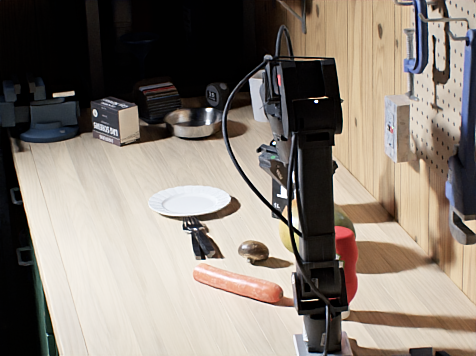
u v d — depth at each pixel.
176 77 3.827
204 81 3.777
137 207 2.825
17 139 3.289
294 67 2.089
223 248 2.601
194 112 3.330
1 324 4.394
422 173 2.517
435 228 2.481
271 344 2.216
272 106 2.374
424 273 2.454
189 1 4.005
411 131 2.470
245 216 2.753
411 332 2.236
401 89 2.580
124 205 2.839
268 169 2.455
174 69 3.908
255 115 3.349
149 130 3.313
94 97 3.681
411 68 2.281
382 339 2.216
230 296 2.396
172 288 2.437
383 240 2.606
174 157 3.116
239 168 2.124
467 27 2.150
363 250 2.564
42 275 2.562
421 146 2.426
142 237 2.670
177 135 3.224
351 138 2.942
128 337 2.260
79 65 3.992
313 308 2.152
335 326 2.146
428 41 2.330
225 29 4.119
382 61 2.673
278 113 2.351
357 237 2.625
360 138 2.876
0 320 4.423
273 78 2.288
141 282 2.468
